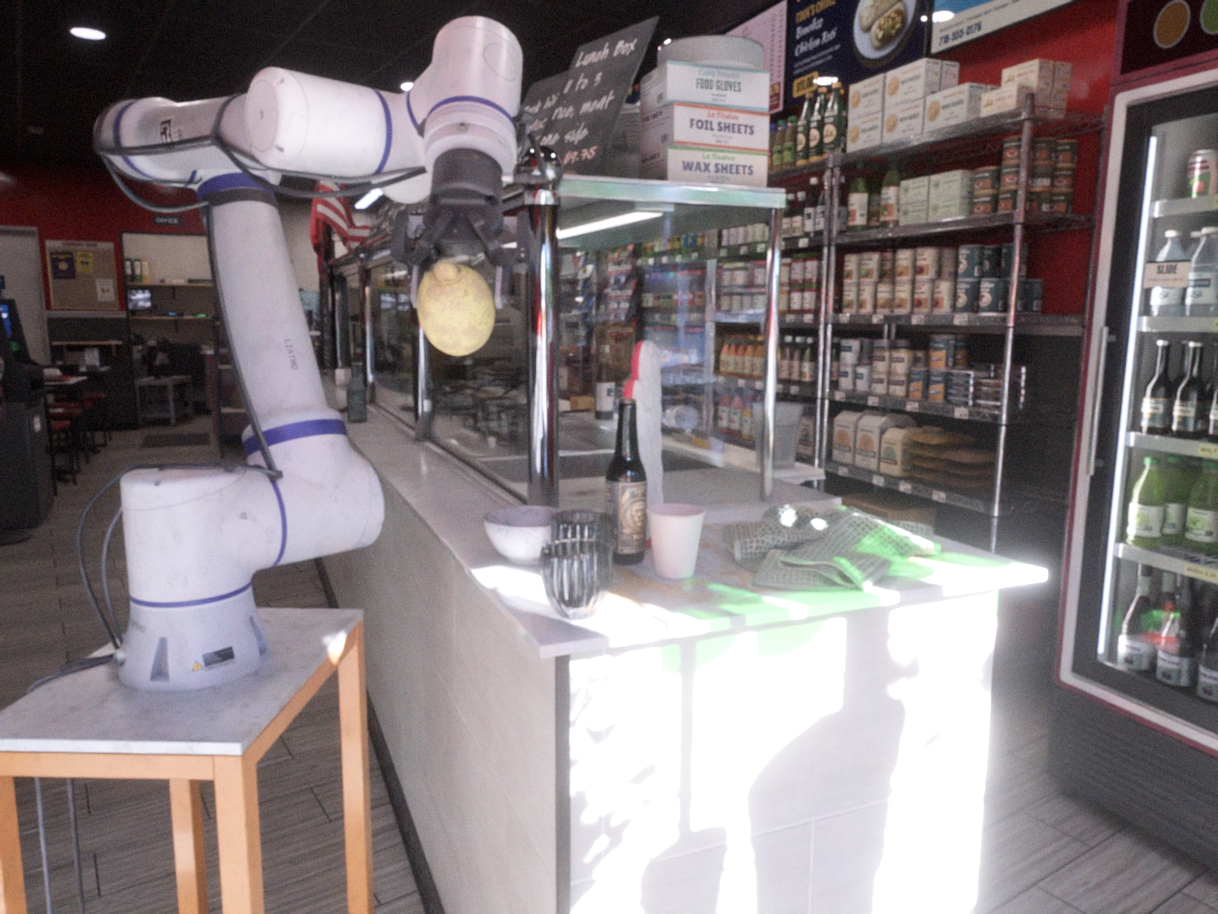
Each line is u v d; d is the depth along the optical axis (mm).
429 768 1791
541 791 1075
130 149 1155
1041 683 3001
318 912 1848
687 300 4526
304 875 1969
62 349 8977
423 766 1856
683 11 4213
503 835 1260
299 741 2578
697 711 1077
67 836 2118
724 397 4263
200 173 1371
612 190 1406
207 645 1180
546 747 1046
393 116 964
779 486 1762
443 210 886
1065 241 2835
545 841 1071
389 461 2045
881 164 3309
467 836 1487
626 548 1192
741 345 4100
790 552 1206
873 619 1165
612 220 1635
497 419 2832
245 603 1236
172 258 11090
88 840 2102
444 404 3158
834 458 3480
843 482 3949
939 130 2867
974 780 1287
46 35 4651
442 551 1547
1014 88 2589
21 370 4979
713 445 2203
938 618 1211
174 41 4730
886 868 1243
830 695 1156
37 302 8905
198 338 11340
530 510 1283
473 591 1346
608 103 1496
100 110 6368
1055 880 1964
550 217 1347
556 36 4595
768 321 1563
